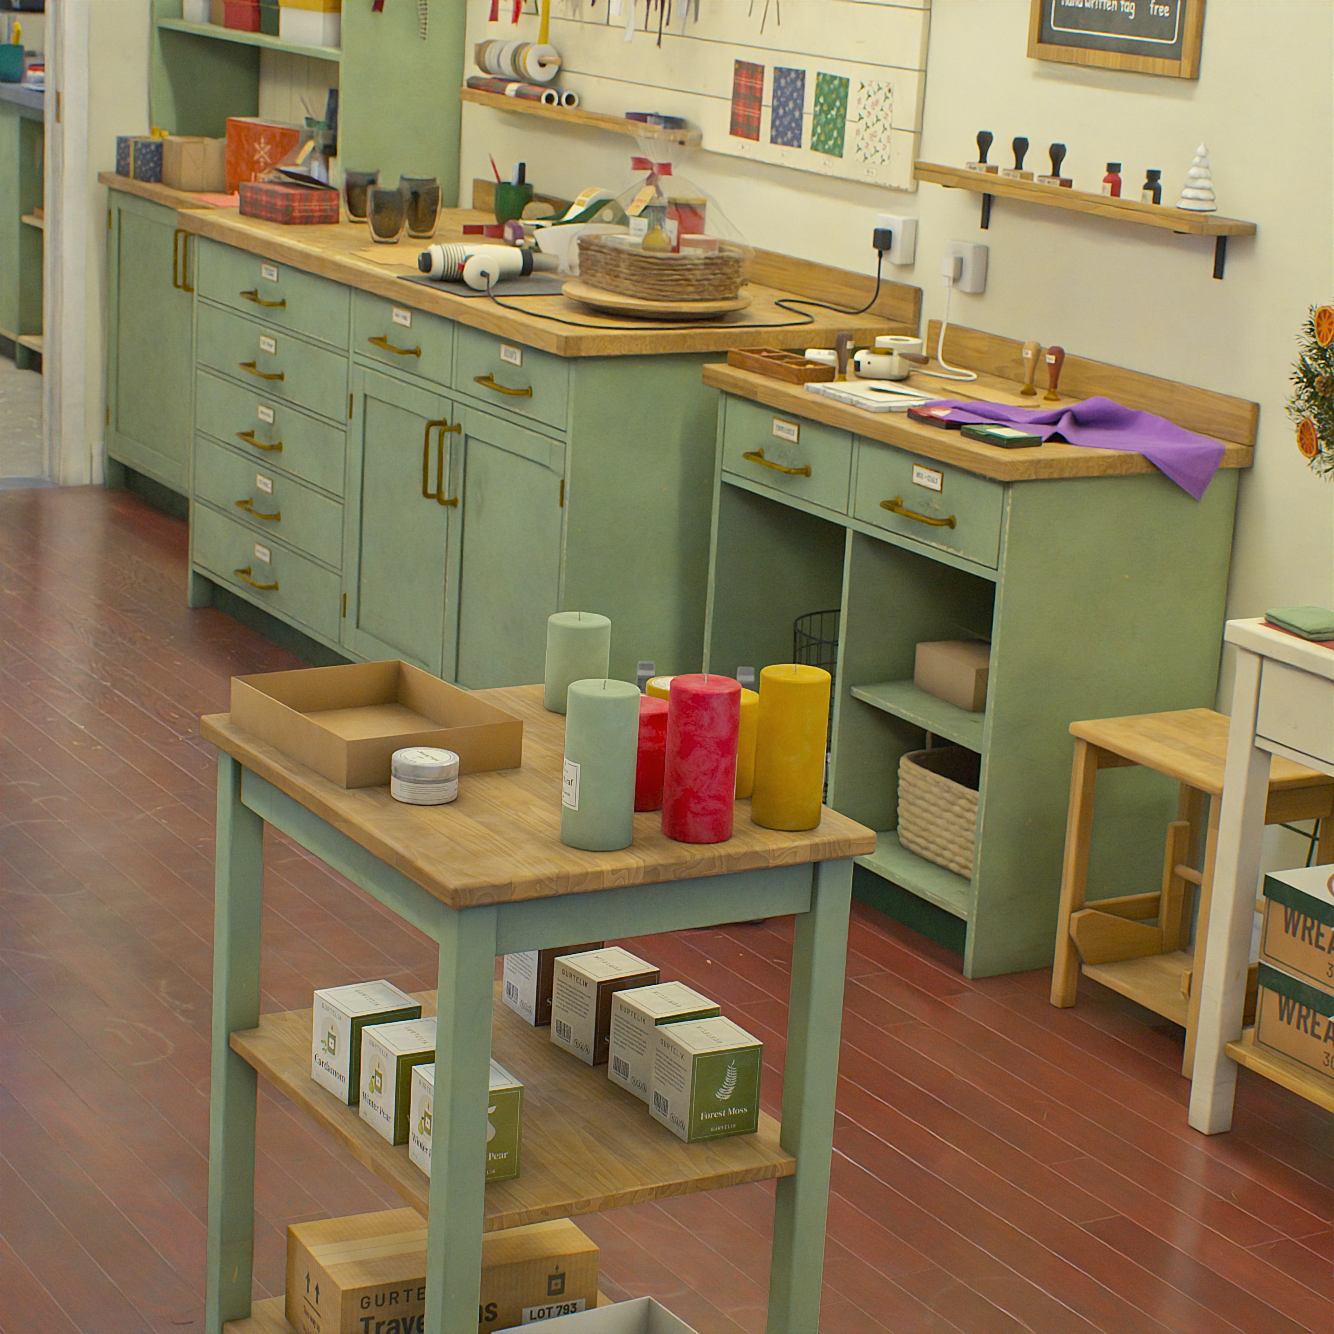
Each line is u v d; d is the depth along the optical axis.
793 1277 3.106
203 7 7.953
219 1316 3.400
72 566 7.395
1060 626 4.873
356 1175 4.090
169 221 7.766
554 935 2.870
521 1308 3.357
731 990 4.848
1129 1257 3.981
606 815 2.883
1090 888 5.041
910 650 5.273
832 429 5.176
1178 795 5.089
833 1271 3.891
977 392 5.300
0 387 9.712
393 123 7.182
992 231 5.531
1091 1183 4.202
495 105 6.856
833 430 5.174
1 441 8.856
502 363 5.652
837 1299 3.815
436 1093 2.872
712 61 6.258
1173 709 5.037
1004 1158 4.268
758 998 4.820
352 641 6.316
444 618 5.948
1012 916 4.970
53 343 8.244
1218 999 4.341
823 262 6.006
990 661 4.844
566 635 3.327
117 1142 4.149
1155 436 4.973
